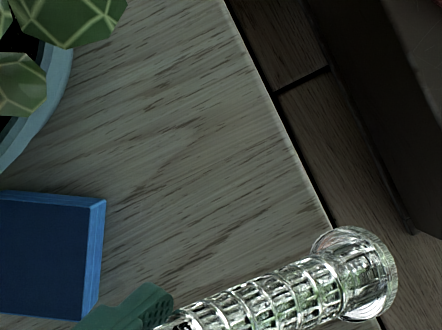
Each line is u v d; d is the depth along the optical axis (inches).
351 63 44.95
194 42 18.58
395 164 46.28
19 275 17.46
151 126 18.95
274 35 50.71
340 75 49.29
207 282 19.18
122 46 18.83
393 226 51.00
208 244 19.07
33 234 17.31
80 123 19.18
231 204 18.89
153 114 18.91
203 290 19.21
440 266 50.87
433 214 42.58
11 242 17.40
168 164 18.99
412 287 51.26
